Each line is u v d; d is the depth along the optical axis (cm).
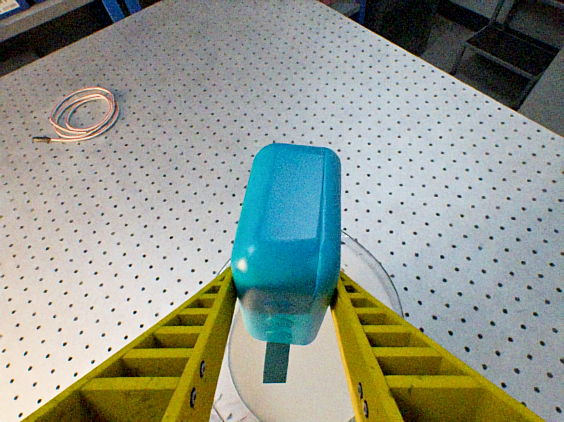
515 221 48.2
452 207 50.4
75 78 77.1
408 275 46.0
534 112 146.9
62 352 46.0
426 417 7.6
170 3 89.3
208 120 65.6
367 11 153.5
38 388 44.0
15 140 68.7
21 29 83.3
